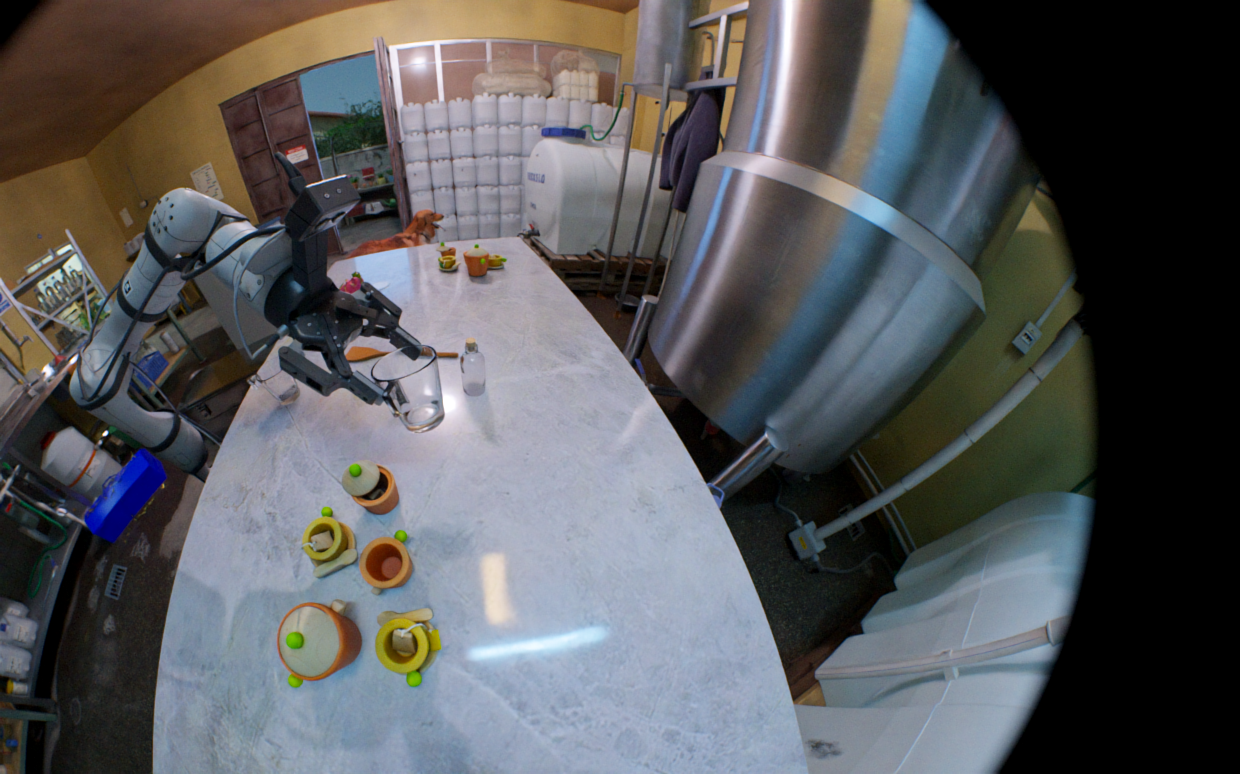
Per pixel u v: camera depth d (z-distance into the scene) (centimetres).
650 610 25.5
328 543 29.6
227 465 40.0
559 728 19.1
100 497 90.7
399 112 227.8
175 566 93.1
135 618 72.4
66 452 82.2
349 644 21.0
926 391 52.1
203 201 17.1
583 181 162.1
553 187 170.2
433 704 21.2
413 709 20.8
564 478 36.8
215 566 29.1
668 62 66.9
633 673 21.6
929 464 29.5
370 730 19.1
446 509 34.9
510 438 41.4
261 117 189.1
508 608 27.3
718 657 20.8
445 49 172.5
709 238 60.9
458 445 41.0
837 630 56.7
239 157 218.5
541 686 22.0
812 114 19.0
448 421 43.9
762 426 66.1
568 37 158.1
